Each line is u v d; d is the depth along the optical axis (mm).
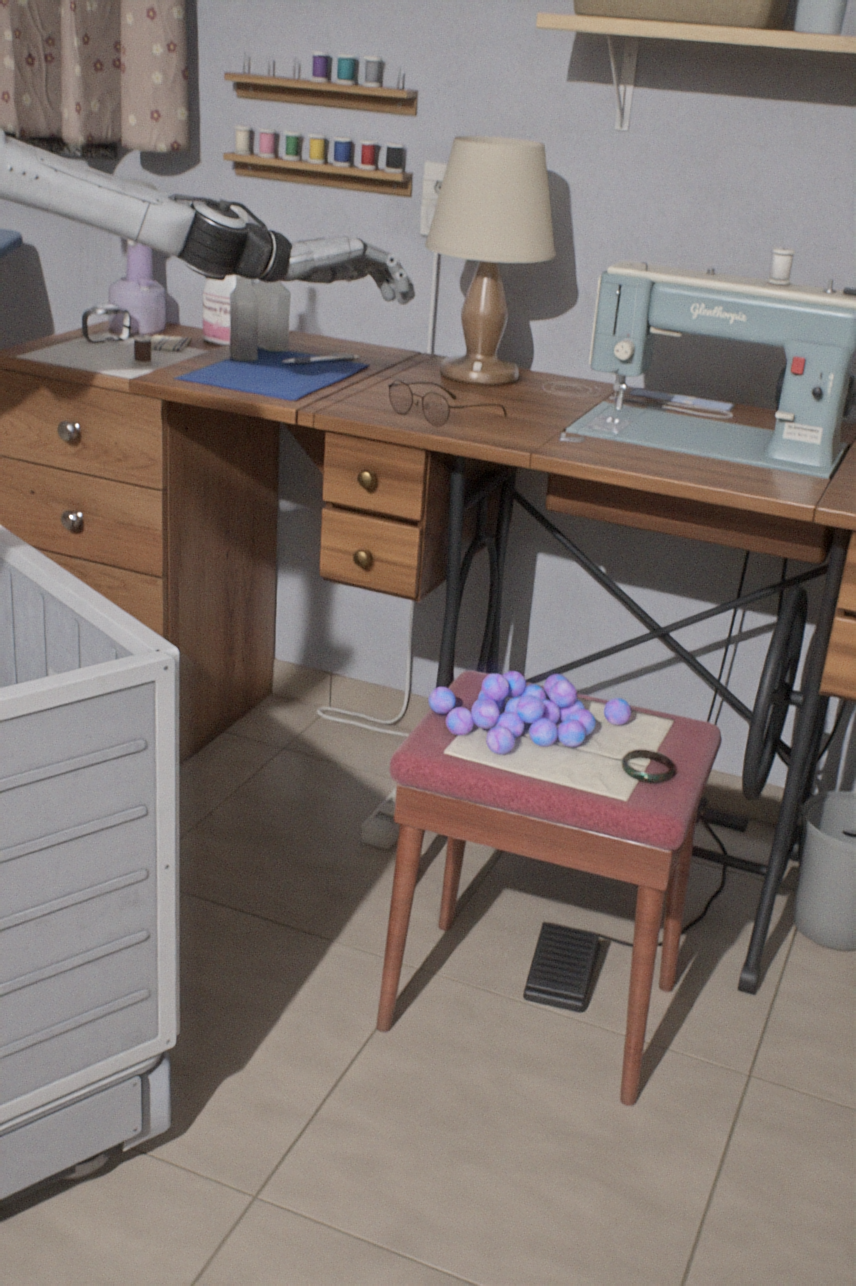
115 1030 1574
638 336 1984
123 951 1539
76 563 2443
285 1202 1672
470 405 1981
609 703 1877
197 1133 1762
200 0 2429
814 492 1829
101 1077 1582
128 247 2535
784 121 2133
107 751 1425
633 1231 1668
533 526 2532
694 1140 1810
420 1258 1611
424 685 2743
